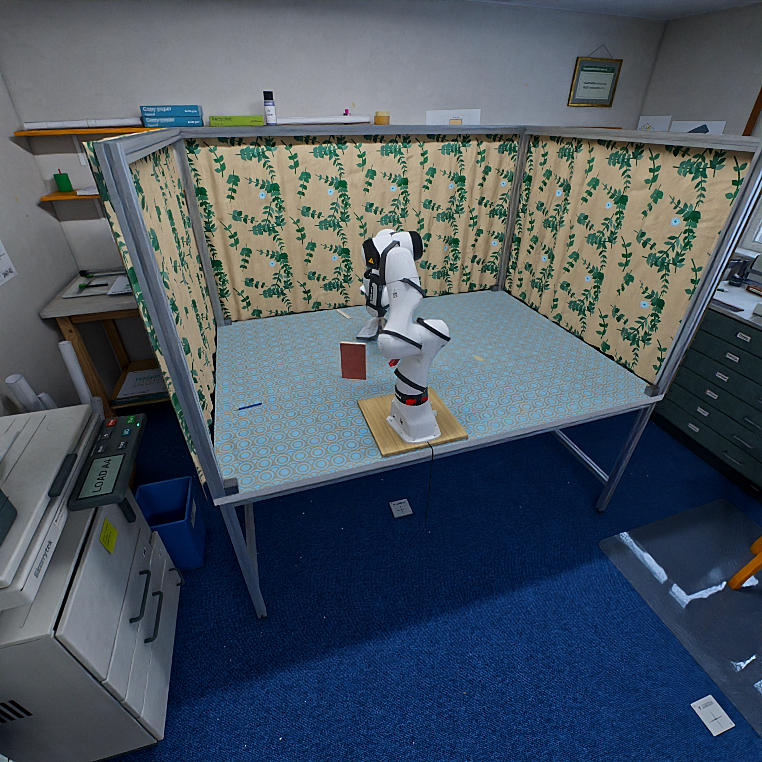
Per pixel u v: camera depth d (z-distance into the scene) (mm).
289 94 2492
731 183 1335
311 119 2470
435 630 1645
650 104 3090
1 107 2039
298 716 1401
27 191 2183
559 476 2352
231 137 1829
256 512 2136
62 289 2417
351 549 1956
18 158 2137
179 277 1418
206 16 2191
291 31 2329
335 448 1418
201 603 1732
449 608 1720
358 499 2211
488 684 1484
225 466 1343
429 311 2400
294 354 1970
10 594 760
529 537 2011
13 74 2092
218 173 1882
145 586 1277
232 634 1628
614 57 2901
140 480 2318
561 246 2141
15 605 778
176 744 1331
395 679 1498
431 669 1526
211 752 1315
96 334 2797
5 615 877
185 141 1785
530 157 2247
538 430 1579
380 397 1644
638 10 2635
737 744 1321
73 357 1980
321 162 2000
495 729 1370
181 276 1429
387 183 2156
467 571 1861
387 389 1721
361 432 1489
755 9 2344
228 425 1520
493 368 1865
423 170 2178
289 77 2445
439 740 1346
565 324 2212
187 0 2134
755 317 2073
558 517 2111
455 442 1444
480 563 1894
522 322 2278
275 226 2090
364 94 2603
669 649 1575
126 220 779
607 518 2104
